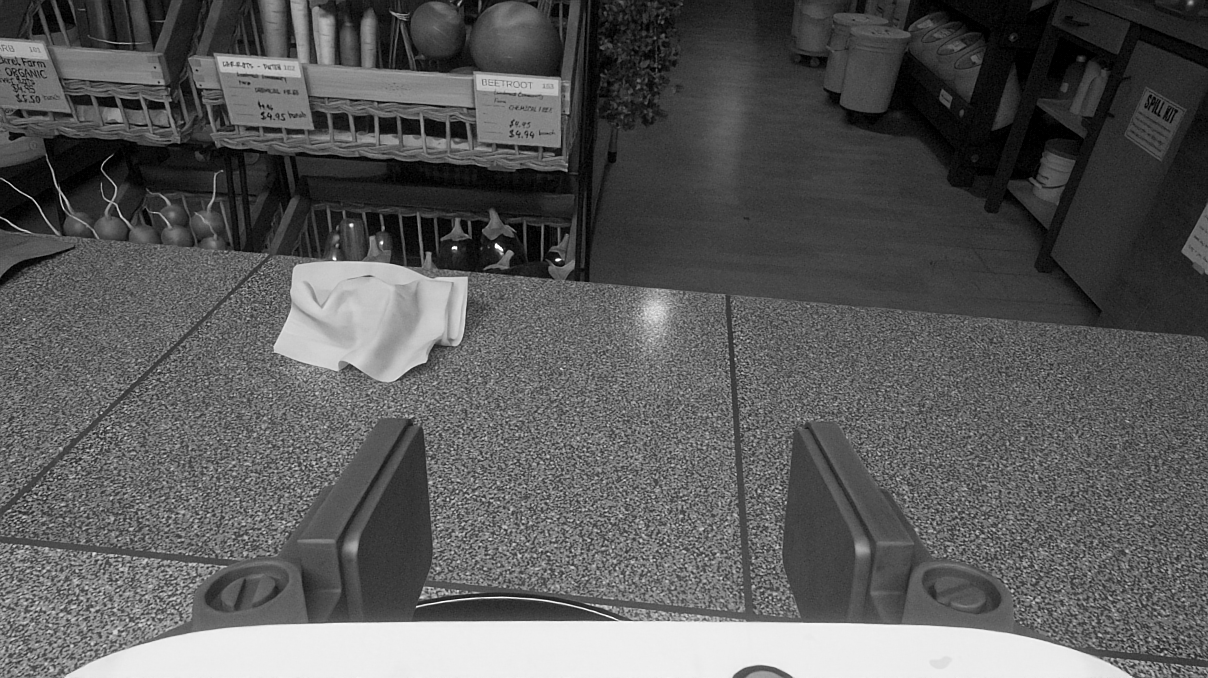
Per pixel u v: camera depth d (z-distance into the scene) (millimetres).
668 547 455
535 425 542
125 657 63
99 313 631
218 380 565
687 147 3594
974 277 2626
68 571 417
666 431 545
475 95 985
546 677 61
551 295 698
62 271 684
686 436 542
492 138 1012
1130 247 2205
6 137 2379
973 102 3196
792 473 138
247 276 696
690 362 620
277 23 1081
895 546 100
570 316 669
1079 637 418
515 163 1037
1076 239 2482
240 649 63
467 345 622
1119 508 505
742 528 471
